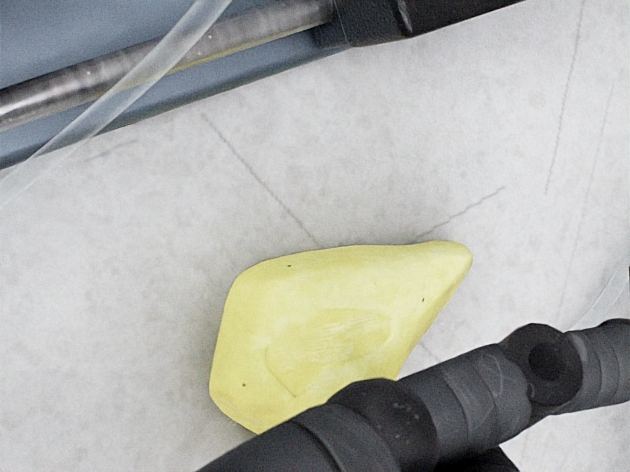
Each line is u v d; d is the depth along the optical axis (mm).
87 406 351
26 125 312
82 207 348
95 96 295
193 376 365
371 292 352
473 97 400
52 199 344
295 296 343
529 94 410
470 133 401
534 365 227
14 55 310
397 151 390
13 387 342
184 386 364
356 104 383
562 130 416
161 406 361
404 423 210
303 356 344
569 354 231
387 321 354
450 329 401
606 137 424
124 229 354
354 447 200
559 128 415
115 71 294
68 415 349
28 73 312
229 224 367
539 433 418
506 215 408
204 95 334
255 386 341
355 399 212
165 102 328
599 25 421
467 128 400
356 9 303
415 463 209
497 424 221
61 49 315
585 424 426
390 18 290
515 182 409
